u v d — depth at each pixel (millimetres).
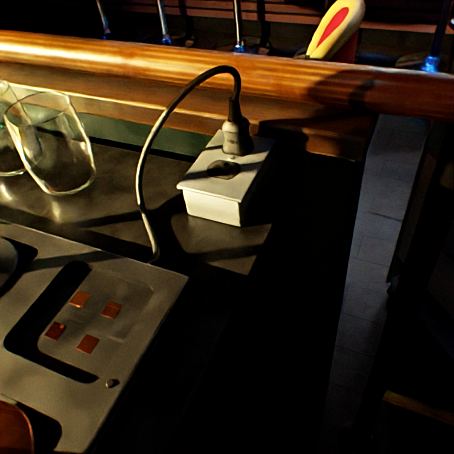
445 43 2496
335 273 620
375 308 1384
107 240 447
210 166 448
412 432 1122
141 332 342
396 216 1651
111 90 546
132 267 390
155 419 316
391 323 698
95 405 305
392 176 1809
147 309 357
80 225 467
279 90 476
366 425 995
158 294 366
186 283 373
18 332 363
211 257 418
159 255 416
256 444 714
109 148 563
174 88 534
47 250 415
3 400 323
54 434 302
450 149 451
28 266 403
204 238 436
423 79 421
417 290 616
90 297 381
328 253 596
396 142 1965
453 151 449
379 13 2486
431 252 556
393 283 1316
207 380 349
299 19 2692
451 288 1058
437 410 858
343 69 448
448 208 500
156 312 354
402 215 1651
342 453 1103
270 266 516
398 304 657
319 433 1141
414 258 578
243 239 430
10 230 440
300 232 590
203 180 434
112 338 350
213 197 425
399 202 1701
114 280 392
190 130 513
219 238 434
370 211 1682
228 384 460
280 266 569
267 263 499
